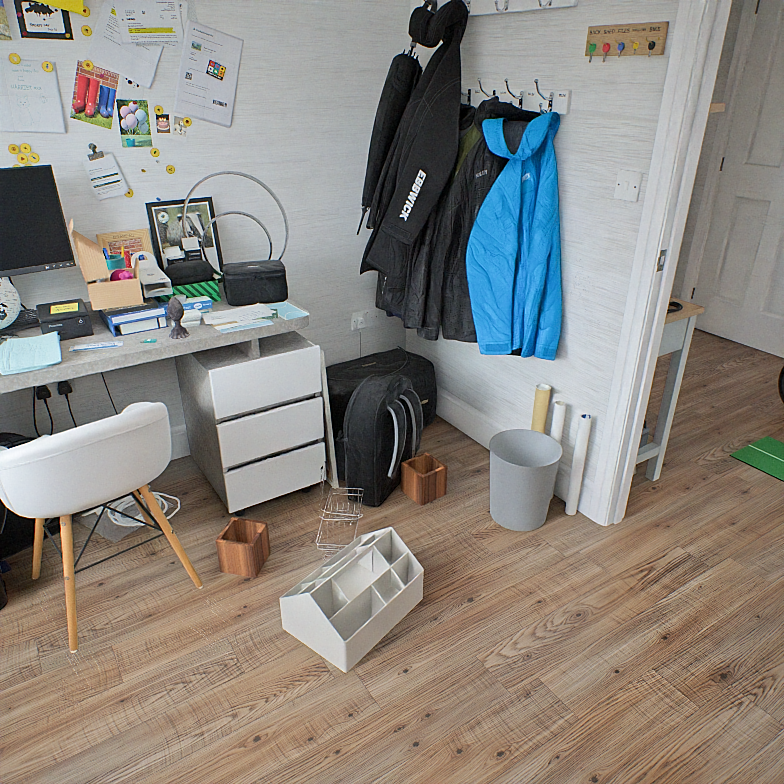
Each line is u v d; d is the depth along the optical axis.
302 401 2.330
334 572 1.964
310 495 2.542
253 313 2.176
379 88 2.649
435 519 2.409
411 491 2.508
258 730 1.638
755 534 2.336
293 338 2.361
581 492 2.418
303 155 2.581
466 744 1.606
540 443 2.408
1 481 1.667
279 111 2.462
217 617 1.976
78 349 1.910
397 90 2.437
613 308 2.102
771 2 3.352
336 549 2.257
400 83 2.435
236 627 1.940
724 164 3.763
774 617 1.982
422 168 2.294
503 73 2.255
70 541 1.800
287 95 2.455
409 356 2.979
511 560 2.209
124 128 2.197
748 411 3.179
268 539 2.207
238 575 2.140
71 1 1.956
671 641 1.898
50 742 1.608
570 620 1.969
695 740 1.618
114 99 2.149
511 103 2.168
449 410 3.037
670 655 1.852
